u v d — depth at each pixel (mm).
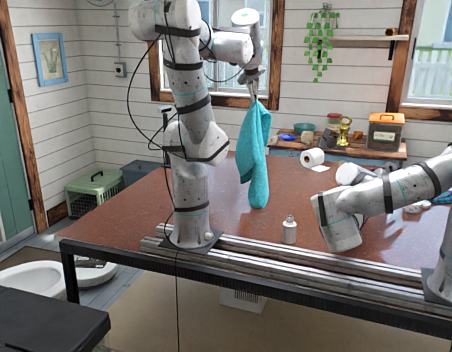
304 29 2829
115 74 3373
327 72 2870
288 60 2932
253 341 1875
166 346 1848
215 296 2168
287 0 2806
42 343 635
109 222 1760
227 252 1458
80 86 3517
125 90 3470
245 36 1441
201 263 1467
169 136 1380
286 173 2306
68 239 1635
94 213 1840
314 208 1272
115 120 3606
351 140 2794
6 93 2849
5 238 2962
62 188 3469
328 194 1237
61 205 3464
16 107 2911
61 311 701
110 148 3727
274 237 1639
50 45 3144
